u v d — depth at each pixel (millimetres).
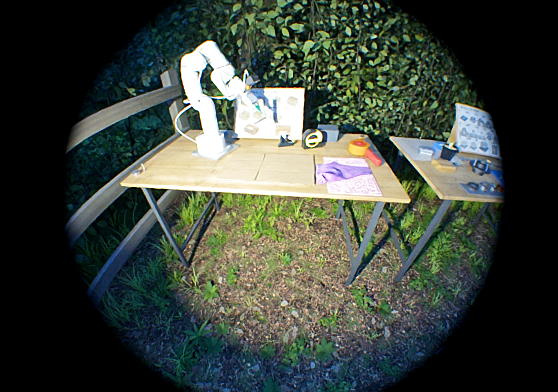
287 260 1379
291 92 1166
